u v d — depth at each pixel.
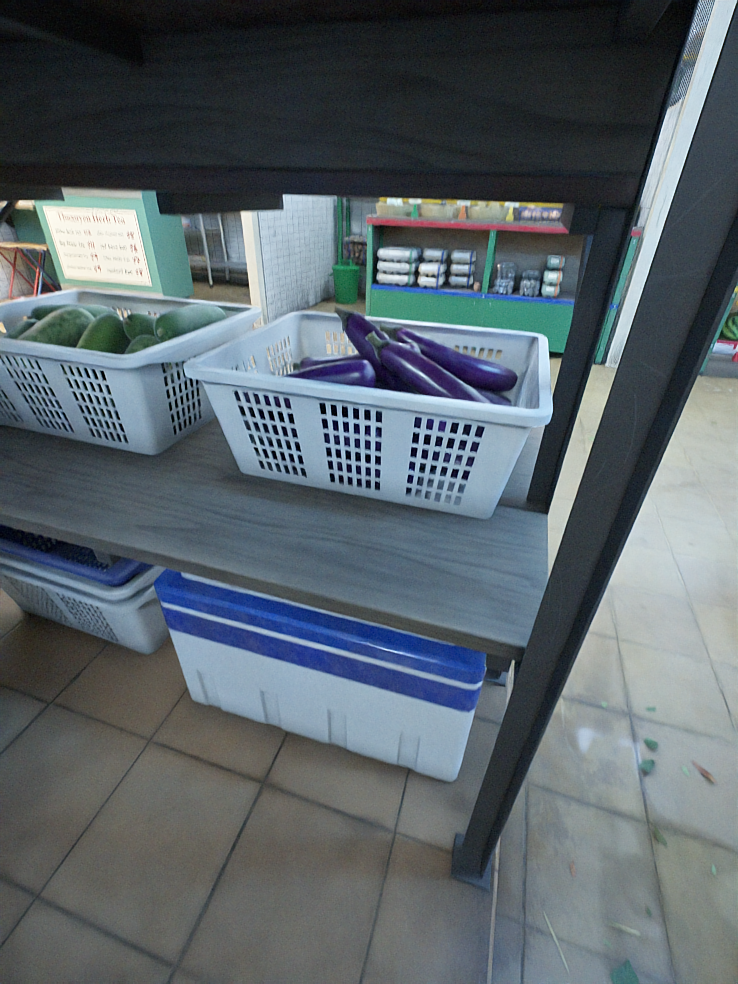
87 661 0.832
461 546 0.558
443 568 0.524
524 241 2.901
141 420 0.682
